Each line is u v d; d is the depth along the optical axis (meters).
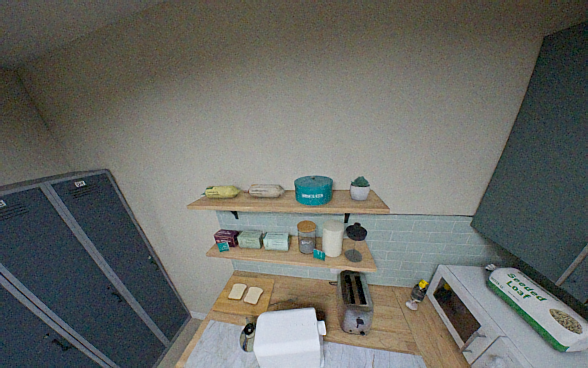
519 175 0.528
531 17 0.422
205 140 0.819
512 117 0.540
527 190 0.505
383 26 0.513
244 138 0.776
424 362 0.644
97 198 0.975
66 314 0.830
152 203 1.098
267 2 0.543
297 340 0.581
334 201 0.662
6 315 0.638
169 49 0.666
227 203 0.734
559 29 0.415
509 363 0.463
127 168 1.006
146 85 0.753
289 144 0.747
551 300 0.477
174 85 0.729
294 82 0.636
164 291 1.422
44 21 0.578
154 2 0.590
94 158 1.026
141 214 1.173
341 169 0.750
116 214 1.075
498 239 0.601
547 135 0.445
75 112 0.898
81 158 1.050
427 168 0.674
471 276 0.726
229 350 0.750
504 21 0.442
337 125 0.673
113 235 1.058
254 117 0.725
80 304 0.889
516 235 0.537
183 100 0.751
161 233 1.222
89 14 0.593
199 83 0.705
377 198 0.657
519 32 0.444
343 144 0.701
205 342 0.787
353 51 0.558
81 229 0.902
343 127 0.672
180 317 1.585
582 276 0.366
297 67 0.612
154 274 1.335
